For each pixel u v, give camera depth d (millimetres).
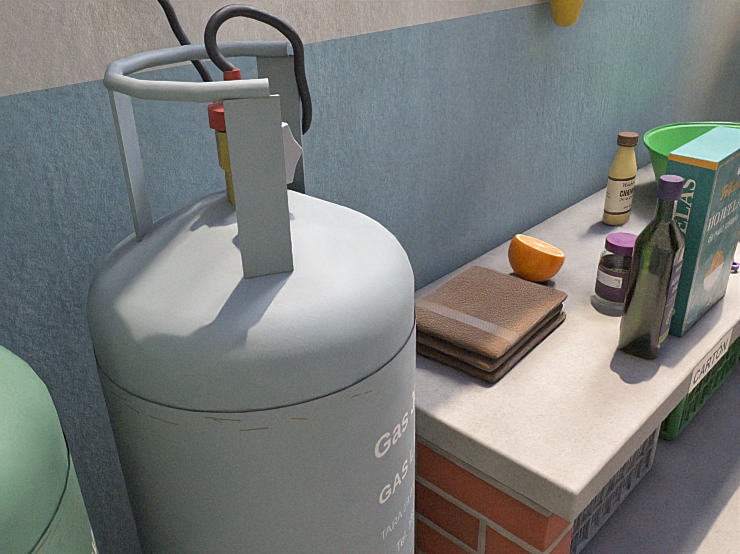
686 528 1323
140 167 623
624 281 1147
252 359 528
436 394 972
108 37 712
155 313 544
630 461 1352
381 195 1100
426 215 1203
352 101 991
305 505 601
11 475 414
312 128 952
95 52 707
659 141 1656
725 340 1107
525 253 1210
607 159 1663
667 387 974
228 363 527
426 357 1054
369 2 958
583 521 1236
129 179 594
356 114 1005
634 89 1654
